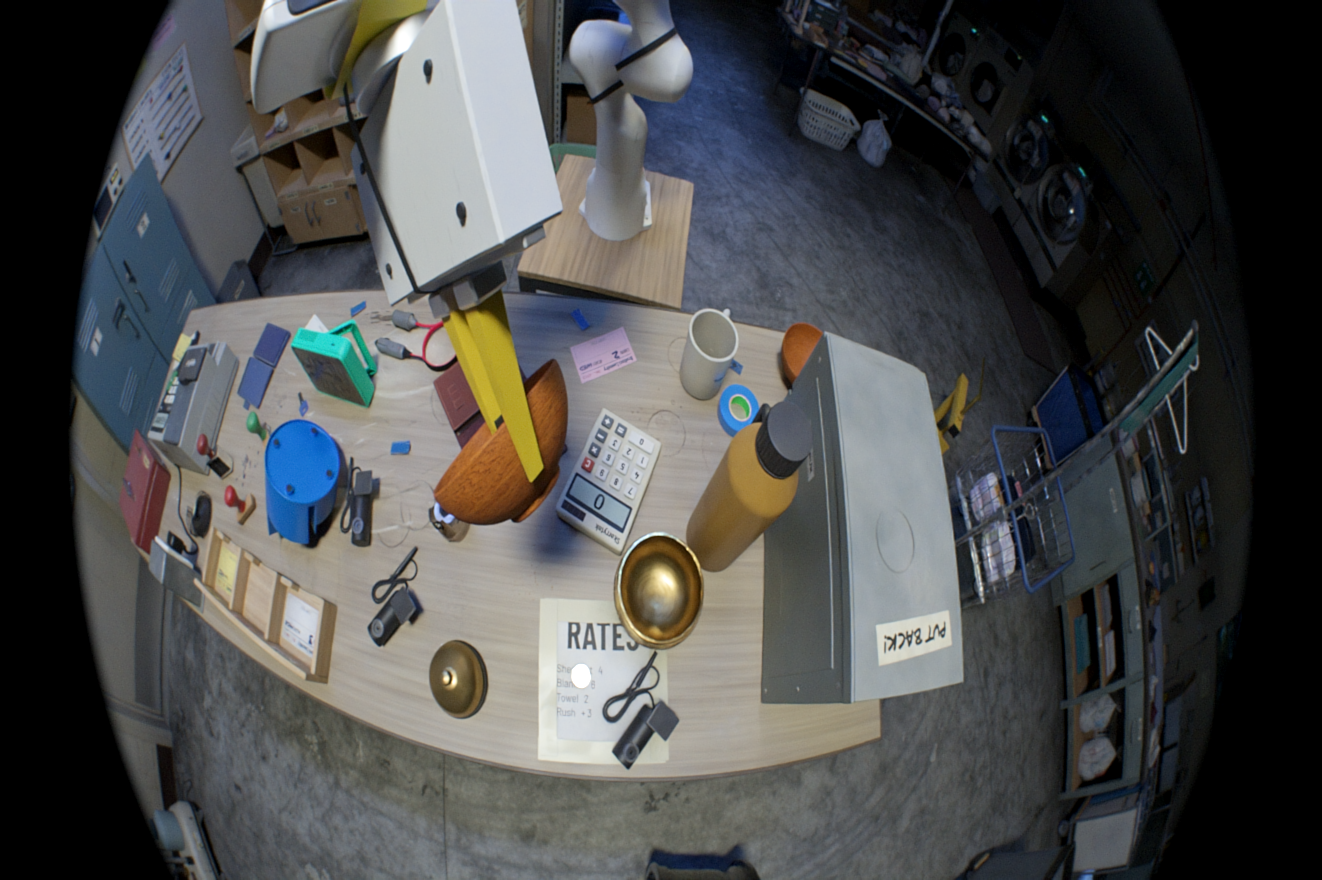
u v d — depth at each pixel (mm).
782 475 358
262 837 590
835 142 3121
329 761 903
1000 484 1384
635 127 714
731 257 2166
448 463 545
